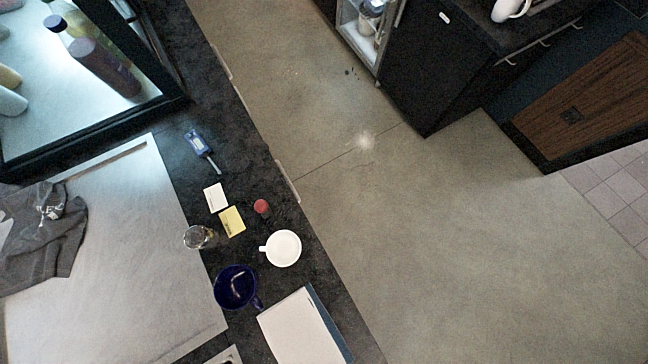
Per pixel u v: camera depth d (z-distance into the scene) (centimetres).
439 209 163.2
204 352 62.1
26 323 65.9
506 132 179.0
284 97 193.8
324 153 177.6
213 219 72.9
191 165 78.7
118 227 73.8
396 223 160.6
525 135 168.0
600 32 114.0
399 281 149.3
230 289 65.5
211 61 92.3
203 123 83.7
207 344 62.6
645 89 110.3
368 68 188.0
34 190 76.1
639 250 153.2
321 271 67.8
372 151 177.6
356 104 190.7
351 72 200.8
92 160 79.4
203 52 93.8
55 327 65.5
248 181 76.7
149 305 66.8
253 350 62.0
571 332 139.6
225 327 63.5
